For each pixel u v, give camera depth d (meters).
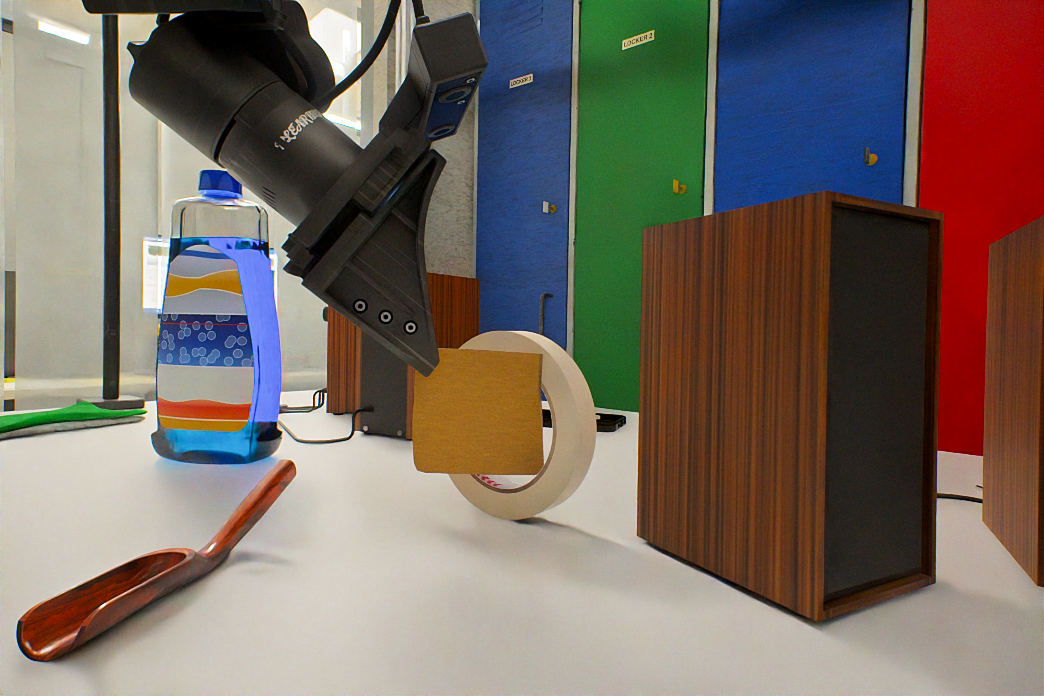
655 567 0.291
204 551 0.282
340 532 0.333
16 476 0.448
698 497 0.287
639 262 1.174
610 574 0.282
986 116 0.828
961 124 0.845
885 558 0.259
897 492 0.262
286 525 0.343
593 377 1.245
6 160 2.309
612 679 0.198
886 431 0.258
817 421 0.235
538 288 1.343
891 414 0.259
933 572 0.274
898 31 0.895
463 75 0.294
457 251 1.479
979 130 0.832
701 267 0.287
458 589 0.263
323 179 0.309
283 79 0.358
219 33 0.306
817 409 0.235
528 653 0.213
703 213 1.095
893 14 0.899
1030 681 0.206
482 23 1.461
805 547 0.239
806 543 0.238
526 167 1.367
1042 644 0.231
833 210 0.239
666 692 0.192
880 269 0.253
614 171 1.213
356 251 0.322
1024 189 0.802
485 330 1.453
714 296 0.280
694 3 1.103
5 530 0.334
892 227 0.257
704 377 0.285
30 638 0.211
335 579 0.272
